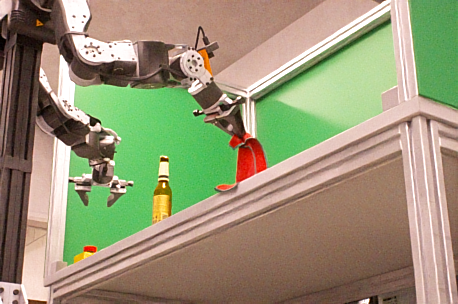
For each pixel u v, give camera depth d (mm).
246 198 1615
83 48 1534
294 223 1807
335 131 2650
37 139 6348
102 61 1539
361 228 1848
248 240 1934
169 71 1620
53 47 5356
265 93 3029
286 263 2146
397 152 1298
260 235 1895
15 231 1565
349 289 2376
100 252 2104
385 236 1912
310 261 2128
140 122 2778
